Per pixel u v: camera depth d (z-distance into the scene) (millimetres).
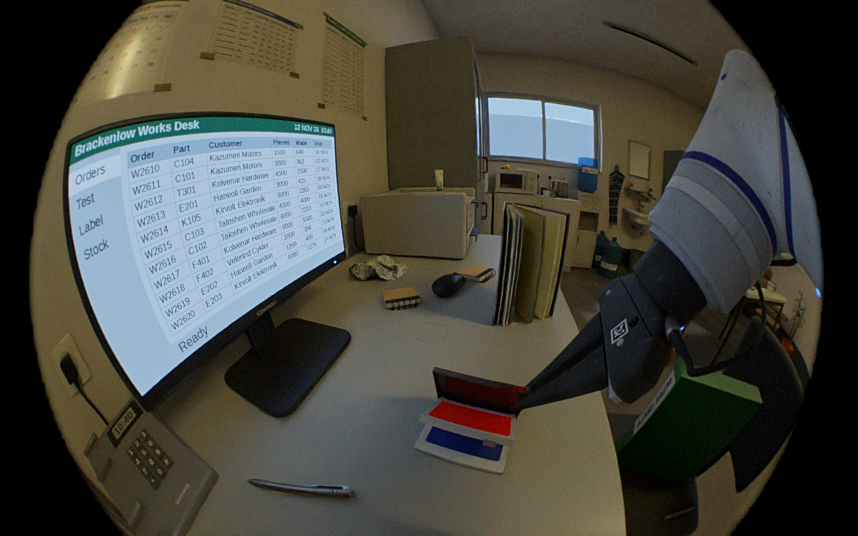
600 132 2174
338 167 774
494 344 408
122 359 92
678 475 207
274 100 429
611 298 160
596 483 154
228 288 249
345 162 808
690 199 72
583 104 2098
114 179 72
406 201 752
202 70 205
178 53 125
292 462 200
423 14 1215
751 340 172
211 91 253
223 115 183
